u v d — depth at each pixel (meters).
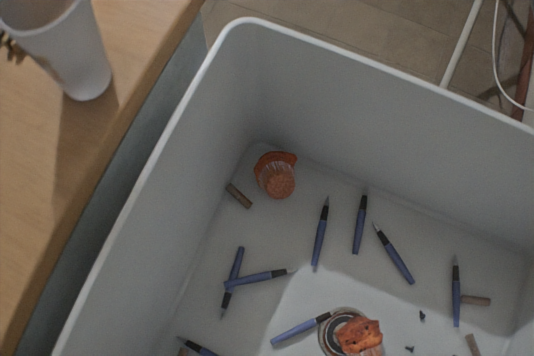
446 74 1.408
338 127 0.718
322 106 0.687
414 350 0.745
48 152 0.499
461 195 0.736
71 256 0.525
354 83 0.610
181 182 0.616
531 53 1.518
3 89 0.526
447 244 0.807
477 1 1.285
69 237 0.509
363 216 0.809
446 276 0.788
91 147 0.502
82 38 0.426
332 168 0.842
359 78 0.597
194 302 0.768
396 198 0.832
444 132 0.617
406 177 0.761
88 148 0.501
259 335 0.752
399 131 0.660
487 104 1.556
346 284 0.782
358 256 0.799
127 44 0.548
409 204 0.830
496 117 0.546
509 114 1.543
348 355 0.706
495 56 1.626
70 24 0.396
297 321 0.761
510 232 0.770
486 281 0.785
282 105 0.729
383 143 0.704
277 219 0.819
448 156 0.661
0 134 0.506
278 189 0.778
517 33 1.666
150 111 0.592
